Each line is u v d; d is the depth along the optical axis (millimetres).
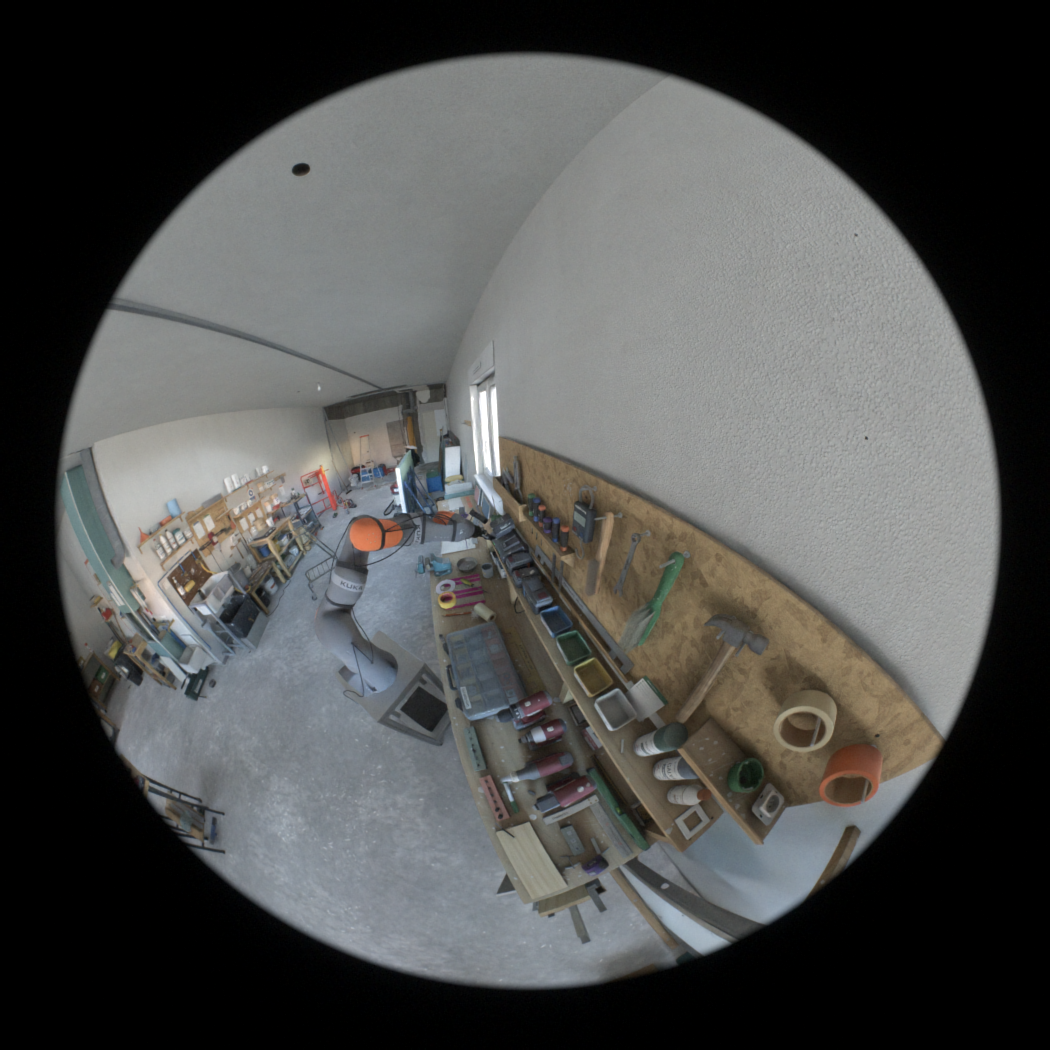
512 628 1086
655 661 437
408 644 1761
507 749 559
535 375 808
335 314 844
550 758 416
